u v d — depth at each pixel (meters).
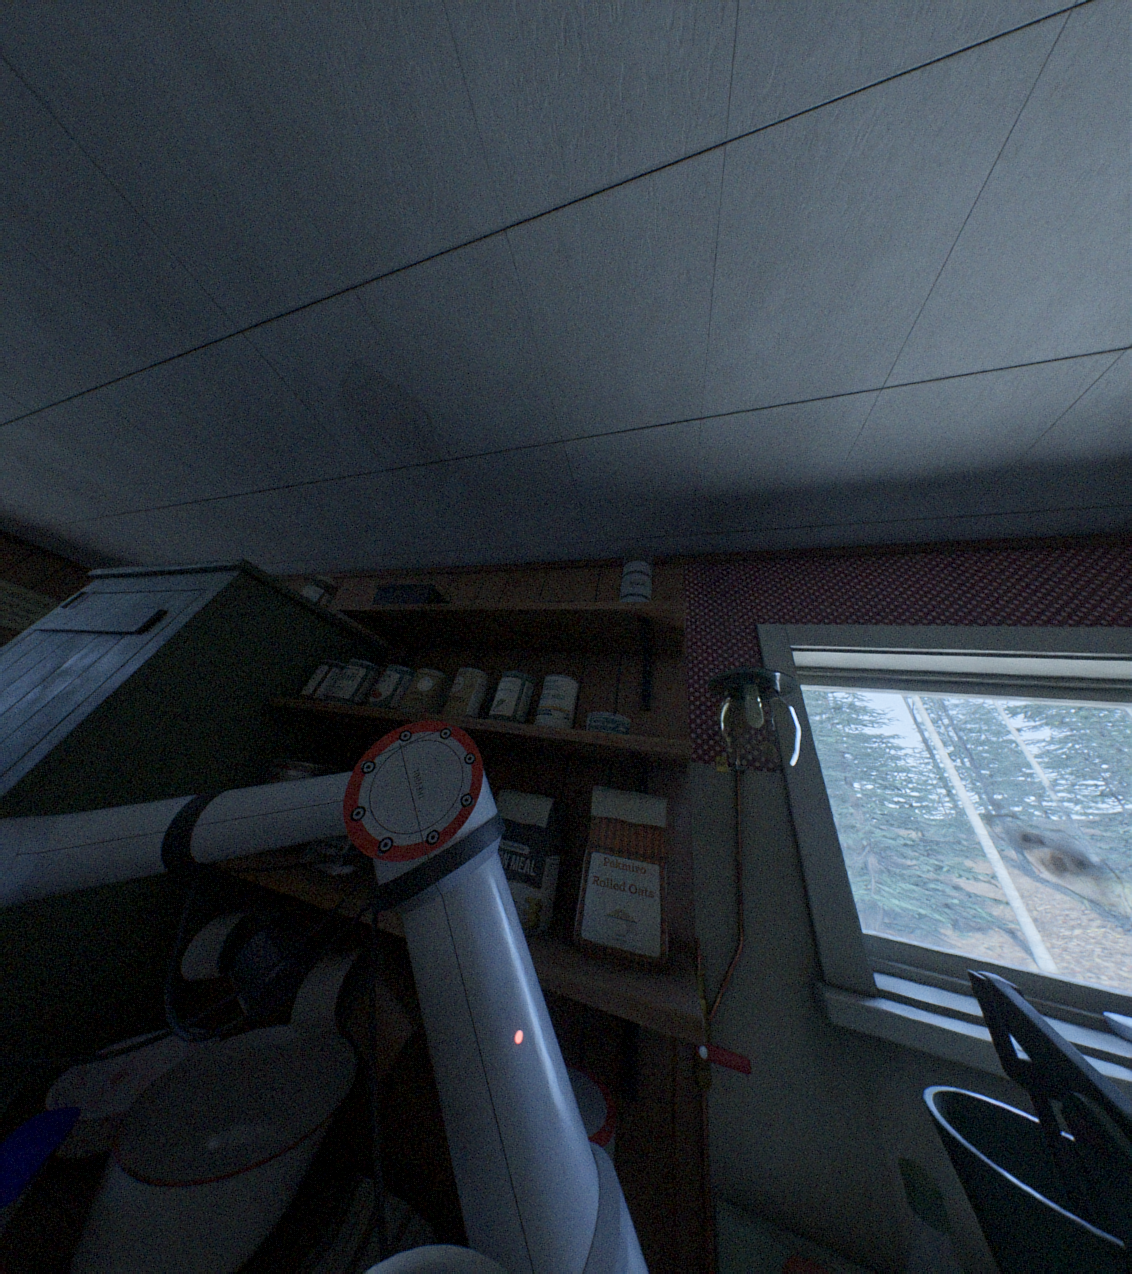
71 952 0.486
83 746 0.495
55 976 0.473
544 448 0.745
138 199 0.496
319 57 0.372
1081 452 0.588
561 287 0.507
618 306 0.515
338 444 0.823
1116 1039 0.400
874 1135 0.368
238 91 0.400
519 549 1.067
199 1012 0.581
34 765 0.457
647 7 0.322
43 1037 0.465
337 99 0.394
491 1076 0.219
